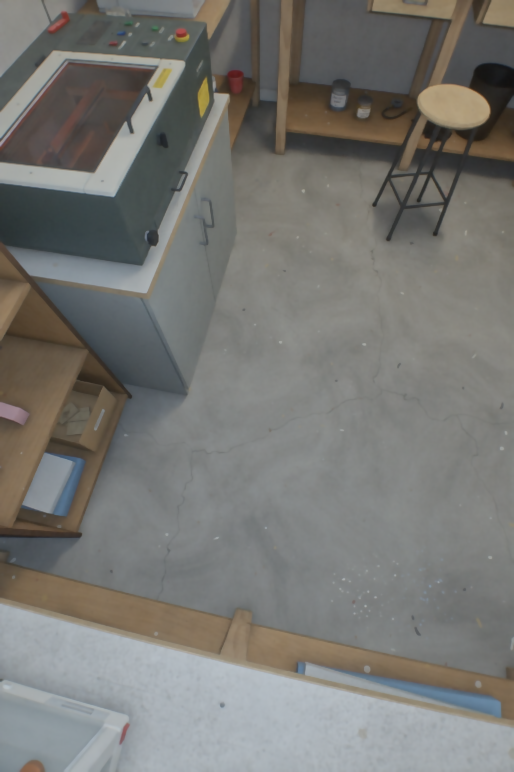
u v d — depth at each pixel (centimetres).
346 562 135.6
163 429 157.1
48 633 61.2
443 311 181.5
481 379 166.1
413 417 158.8
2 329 84.4
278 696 57.6
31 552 137.3
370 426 157.2
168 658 59.7
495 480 147.5
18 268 85.7
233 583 132.9
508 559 135.4
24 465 105.0
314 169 225.7
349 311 181.7
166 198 103.8
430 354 171.5
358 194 216.3
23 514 137.3
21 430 109.3
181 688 58.0
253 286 188.3
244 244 200.2
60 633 61.2
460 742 54.8
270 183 220.5
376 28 209.3
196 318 148.1
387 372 167.8
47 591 117.9
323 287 187.9
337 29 213.4
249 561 135.9
